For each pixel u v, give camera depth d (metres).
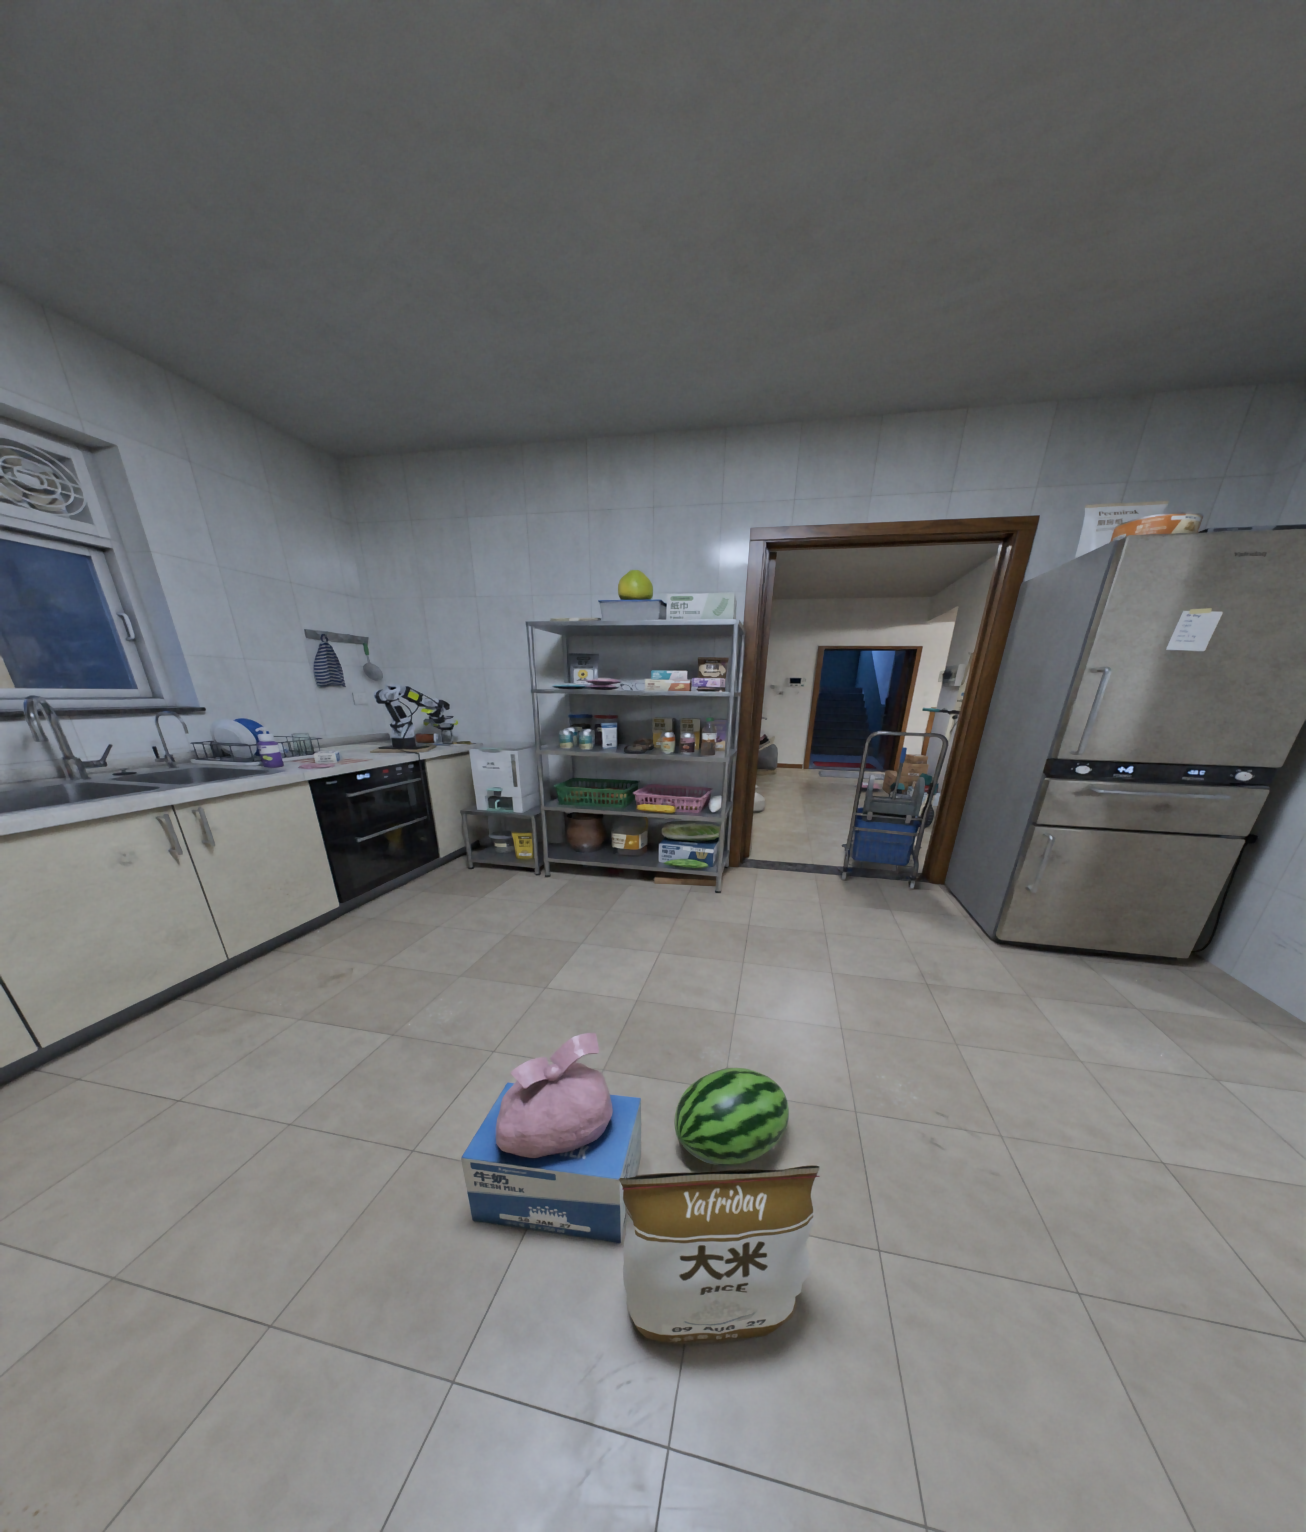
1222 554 1.338
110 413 1.593
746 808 2.665
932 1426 0.647
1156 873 1.655
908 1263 0.833
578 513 2.249
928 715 5.821
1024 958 1.815
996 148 0.979
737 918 2.096
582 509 2.240
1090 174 1.025
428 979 1.618
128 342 1.584
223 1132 1.053
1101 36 0.811
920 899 2.325
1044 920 1.785
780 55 0.843
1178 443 1.782
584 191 1.078
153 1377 0.680
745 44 0.829
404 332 1.517
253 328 1.512
